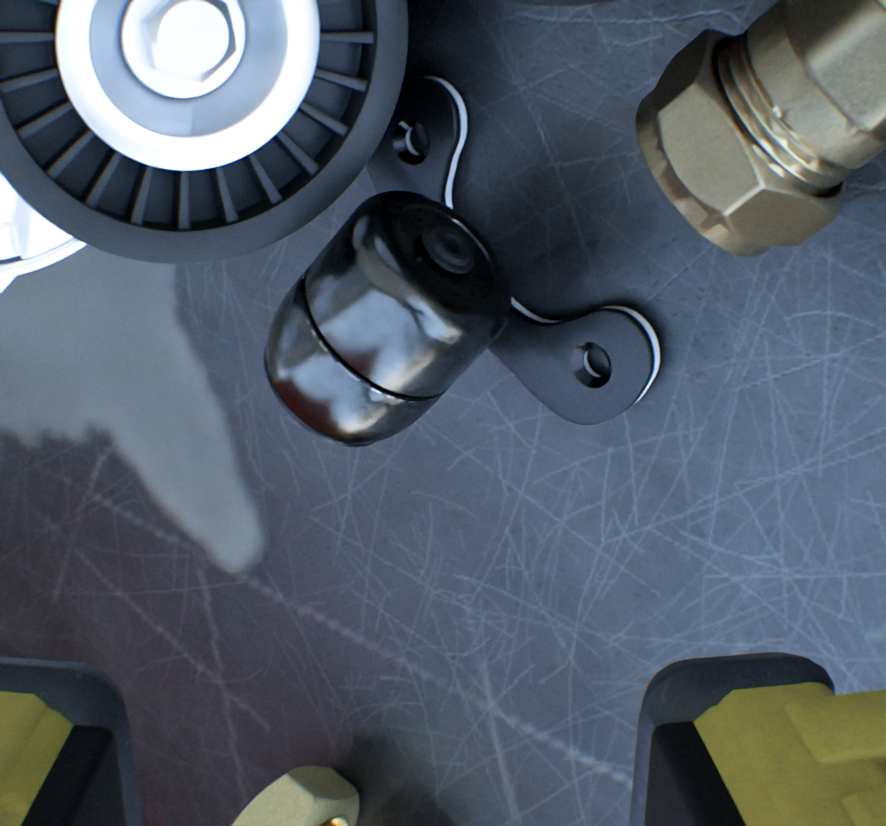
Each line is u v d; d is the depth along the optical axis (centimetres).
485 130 21.2
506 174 21.2
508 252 21.6
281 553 26.3
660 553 21.6
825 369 19.1
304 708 27.3
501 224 21.5
